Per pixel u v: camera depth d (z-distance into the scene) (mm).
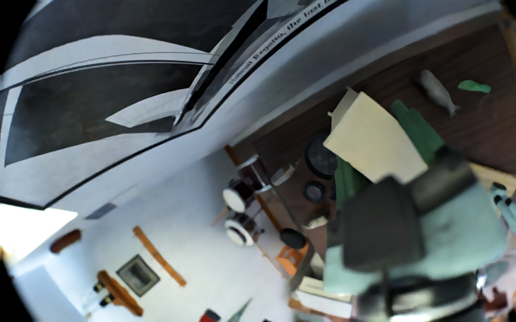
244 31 192
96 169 245
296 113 1319
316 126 405
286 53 365
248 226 1302
